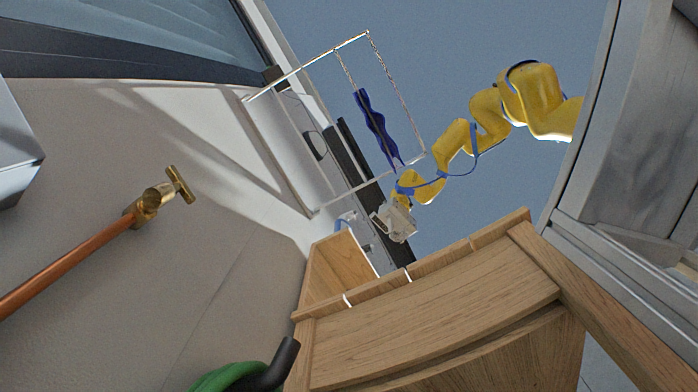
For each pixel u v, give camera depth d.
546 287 0.295
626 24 0.167
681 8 0.159
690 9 0.153
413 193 0.893
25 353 0.114
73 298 0.169
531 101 0.459
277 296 0.509
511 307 0.303
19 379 0.103
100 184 0.245
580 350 0.320
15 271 0.131
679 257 0.256
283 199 0.779
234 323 0.362
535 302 0.288
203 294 0.333
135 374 0.188
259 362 0.250
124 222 0.239
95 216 0.225
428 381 0.317
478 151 0.844
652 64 0.161
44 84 0.200
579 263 0.209
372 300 0.463
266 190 0.693
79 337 0.158
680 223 0.268
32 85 0.186
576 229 0.221
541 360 0.319
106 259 0.219
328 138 2.174
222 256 0.412
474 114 0.765
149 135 0.357
